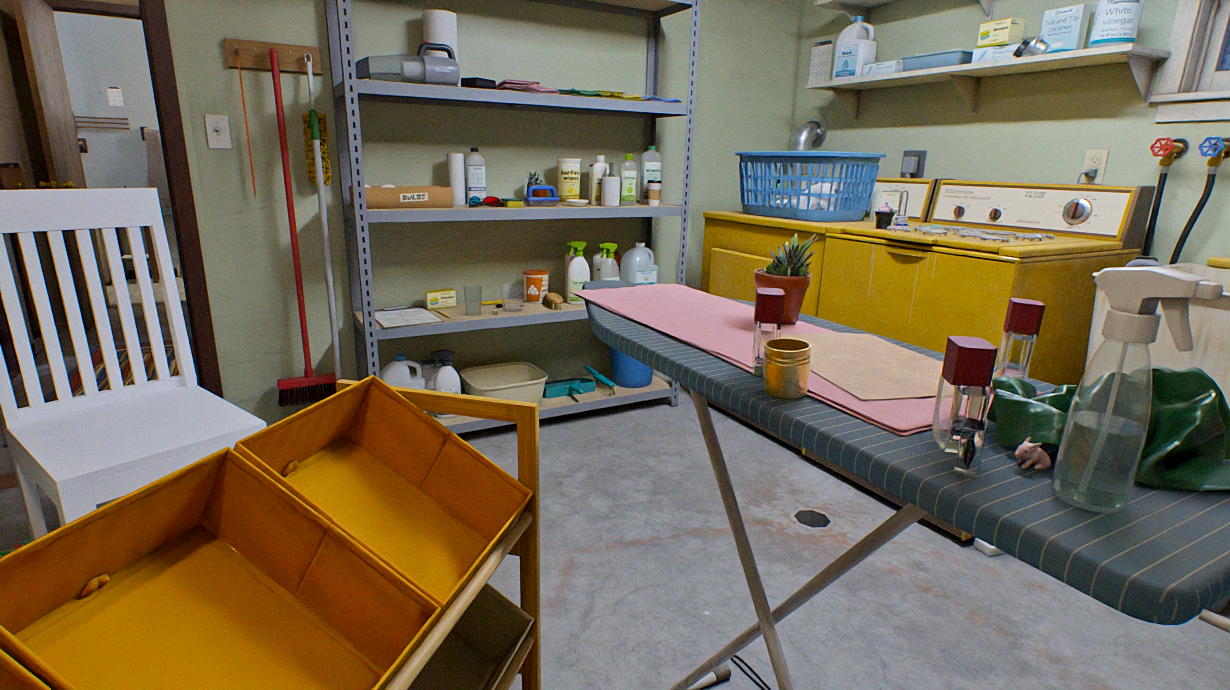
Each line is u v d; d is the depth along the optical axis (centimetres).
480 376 291.9
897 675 149.7
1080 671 152.1
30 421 164.7
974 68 233.2
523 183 284.5
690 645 157.5
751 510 219.9
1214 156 189.5
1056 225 216.8
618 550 195.5
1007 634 163.7
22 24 363.6
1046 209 219.8
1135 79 204.3
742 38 319.0
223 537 78.2
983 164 259.1
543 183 277.0
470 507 101.5
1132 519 48.4
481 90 232.8
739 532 101.4
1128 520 48.2
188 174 224.8
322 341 261.1
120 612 65.7
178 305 187.7
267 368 253.9
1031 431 57.7
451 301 271.5
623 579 181.9
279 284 248.4
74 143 438.5
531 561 101.9
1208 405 54.6
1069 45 220.5
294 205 244.1
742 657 154.1
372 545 89.3
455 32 244.3
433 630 73.8
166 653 65.0
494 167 276.6
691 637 160.2
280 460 88.1
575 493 228.6
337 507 91.3
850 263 224.7
